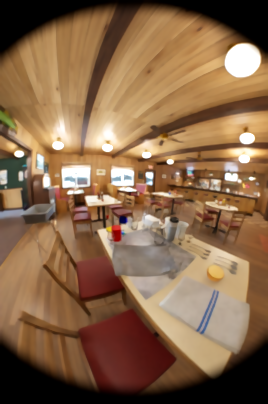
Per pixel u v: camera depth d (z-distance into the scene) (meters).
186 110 1.152
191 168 7.223
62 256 0.524
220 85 0.396
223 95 0.515
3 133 0.485
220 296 0.195
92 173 4.692
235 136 1.282
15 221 1.729
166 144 3.078
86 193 4.713
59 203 3.134
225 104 0.638
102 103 1.131
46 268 0.286
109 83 0.714
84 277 0.586
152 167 6.649
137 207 4.587
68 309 0.448
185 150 3.150
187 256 0.538
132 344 0.147
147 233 0.889
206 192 5.277
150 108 1.296
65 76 0.418
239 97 0.385
